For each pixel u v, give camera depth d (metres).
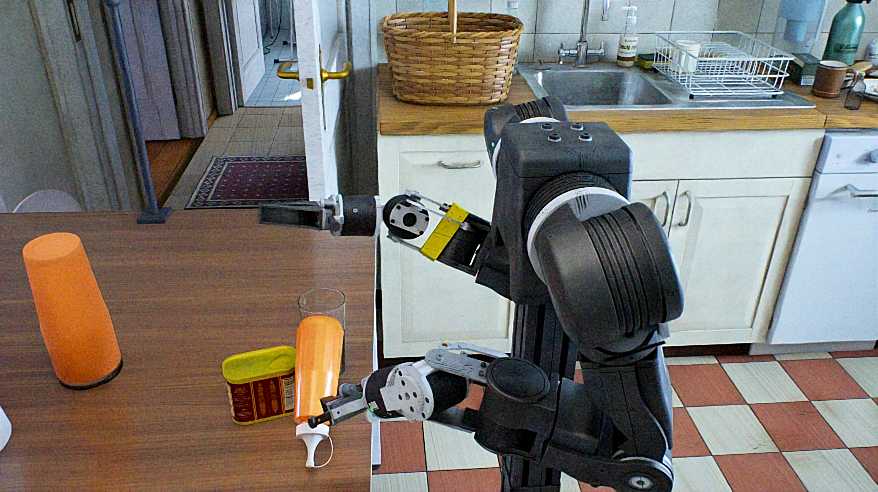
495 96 1.941
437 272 2.077
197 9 4.209
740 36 2.402
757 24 2.387
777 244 2.132
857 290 2.217
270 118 4.544
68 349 0.999
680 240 2.095
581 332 0.541
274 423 0.986
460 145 1.891
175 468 0.910
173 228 1.498
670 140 1.937
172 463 0.918
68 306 0.970
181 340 1.151
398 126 1.824
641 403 0.614
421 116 1.854
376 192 2.546
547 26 2.328
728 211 2.064
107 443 0.947
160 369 1.085
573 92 2.305
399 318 2.142
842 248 2.135
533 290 0.674
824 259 2.148
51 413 0.996
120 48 1.356
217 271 1.345
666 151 1.952
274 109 4.708
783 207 2.079
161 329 1.177
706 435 2.074
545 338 0.761
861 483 1.921
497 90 1.931
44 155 2.234
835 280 2.190
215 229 1.497
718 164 1.985
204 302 1.251
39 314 0.983
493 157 0.791
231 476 0.900
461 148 1.895
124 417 0.991
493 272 0.945
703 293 2.198
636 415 0.624
